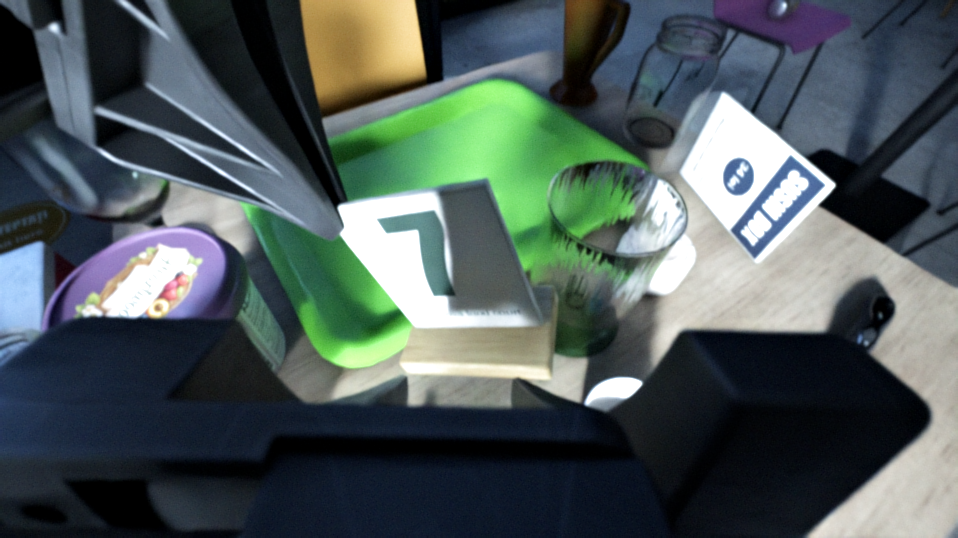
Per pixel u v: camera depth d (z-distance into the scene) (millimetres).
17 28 102
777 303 364
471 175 473
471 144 511
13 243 1394
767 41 1386
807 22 1434
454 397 313
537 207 438
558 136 516
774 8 1428
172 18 79
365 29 796
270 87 122
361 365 314
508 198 448
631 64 2173
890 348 336
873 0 2710
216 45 91
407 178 470
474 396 313
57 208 1501
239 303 251
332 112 866
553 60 658
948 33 2384
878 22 2275
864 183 1431
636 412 53
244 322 265
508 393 315
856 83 2031
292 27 114
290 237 403
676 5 2680
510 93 567
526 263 369
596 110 565
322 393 316
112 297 241
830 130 1780
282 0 107
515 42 2350
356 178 471
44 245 383
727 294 371
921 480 275
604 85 607
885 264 391
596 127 539
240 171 138
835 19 1435
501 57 2234
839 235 415
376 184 464
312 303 343
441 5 2514
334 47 794
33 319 329
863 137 1745
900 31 2406
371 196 451
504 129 531
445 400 311
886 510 264
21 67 104
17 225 1448
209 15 87
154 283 247
